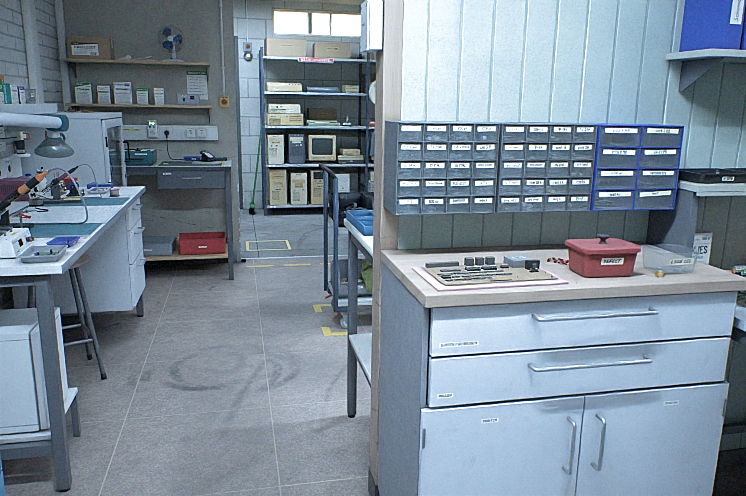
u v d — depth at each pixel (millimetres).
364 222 2308
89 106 4721
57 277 3313
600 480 1669
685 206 1874
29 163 3616
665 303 1590
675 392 1658
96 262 3339
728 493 2189
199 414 2676
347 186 7513
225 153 5010
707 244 1989
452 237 1919
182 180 4454
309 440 2485
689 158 2036
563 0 1828
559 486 1644
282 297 4300
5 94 3010
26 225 2445
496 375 1529
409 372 1607
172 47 4645
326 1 7328
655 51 1927
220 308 4049
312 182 7407
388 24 1734
